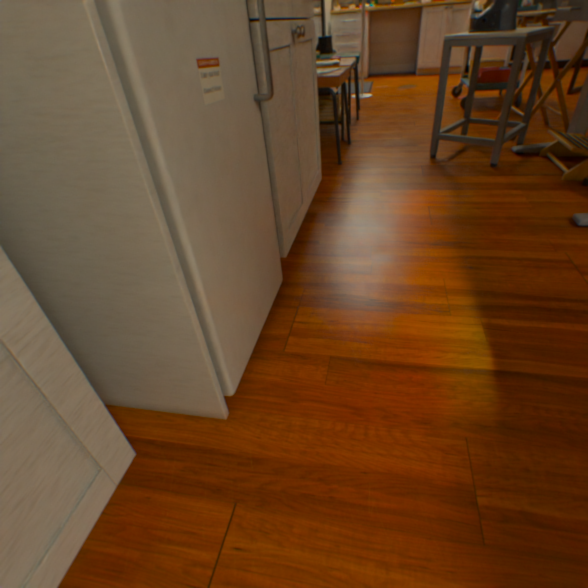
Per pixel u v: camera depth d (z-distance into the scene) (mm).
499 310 1038
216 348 722
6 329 405
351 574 567
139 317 653
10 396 420
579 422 746
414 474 684
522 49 1651
